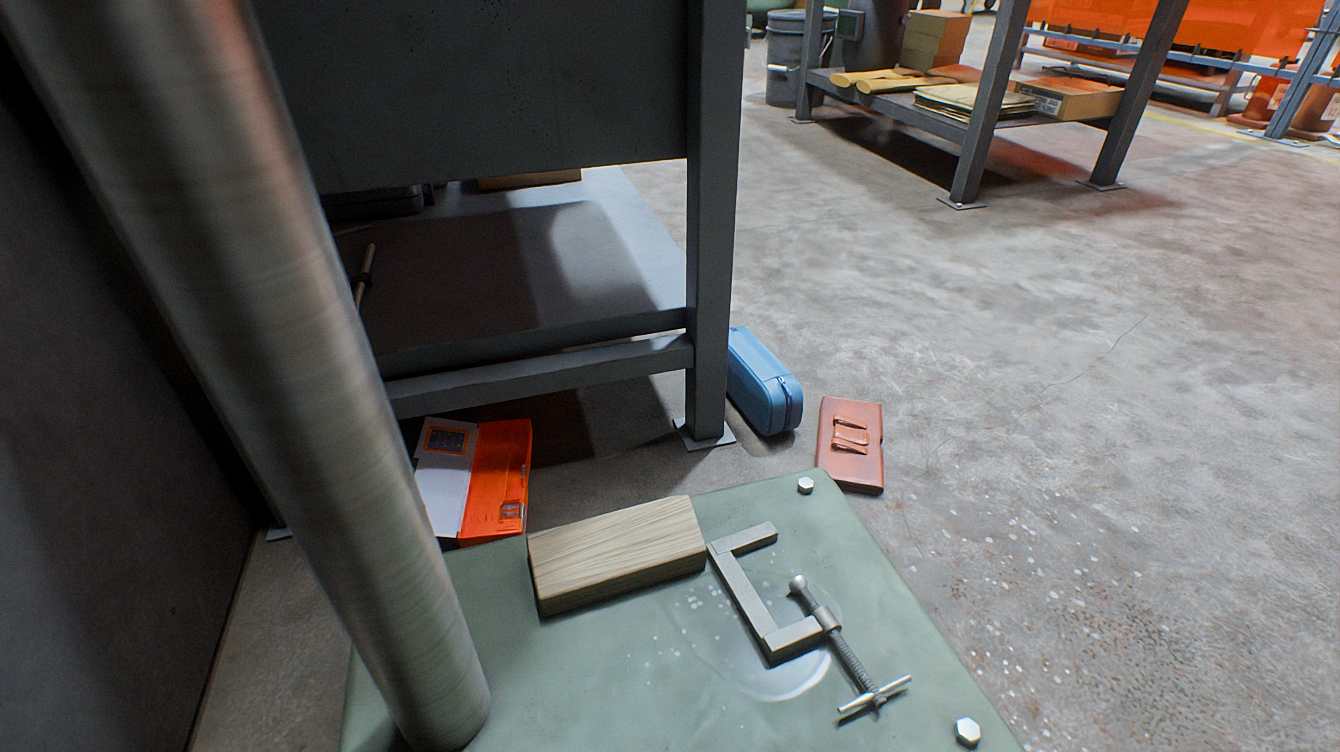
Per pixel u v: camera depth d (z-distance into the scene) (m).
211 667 0.669
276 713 0.640
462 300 0.900
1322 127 2.294
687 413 0.974
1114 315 1.280
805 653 0.626
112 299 0.619
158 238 0.265
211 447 0.752
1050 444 0.963
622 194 1.256
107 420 0.579
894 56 2.266
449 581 0.485
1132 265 1.468
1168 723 0.625
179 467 0.681
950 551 0.799
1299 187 1.895
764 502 0.792
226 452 0.786
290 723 0.631
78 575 0.510
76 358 0.553
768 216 1.736
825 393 1.073
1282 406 1.035
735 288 1.389
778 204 1.811
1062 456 0.941
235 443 0.743
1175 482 0.895
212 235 0.268
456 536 0.825
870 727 0.568
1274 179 1.960
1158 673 0.667
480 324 0.844
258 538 0.825
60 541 0.498
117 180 0.253
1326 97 2.249
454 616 0.492
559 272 0.971
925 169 2.063
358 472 0.365
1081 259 1.497
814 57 2.446
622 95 0.701
